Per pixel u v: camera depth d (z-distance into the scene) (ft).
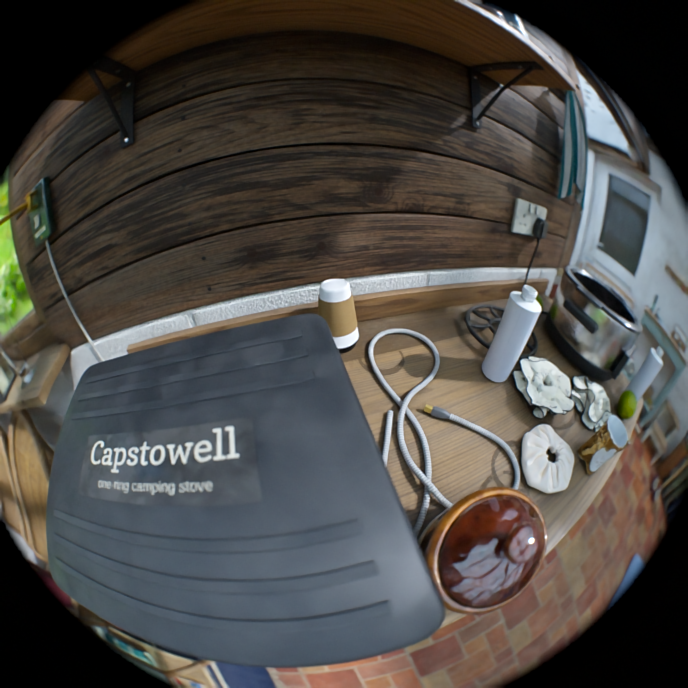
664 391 1.896
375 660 1.117
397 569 0.326
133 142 0.543
